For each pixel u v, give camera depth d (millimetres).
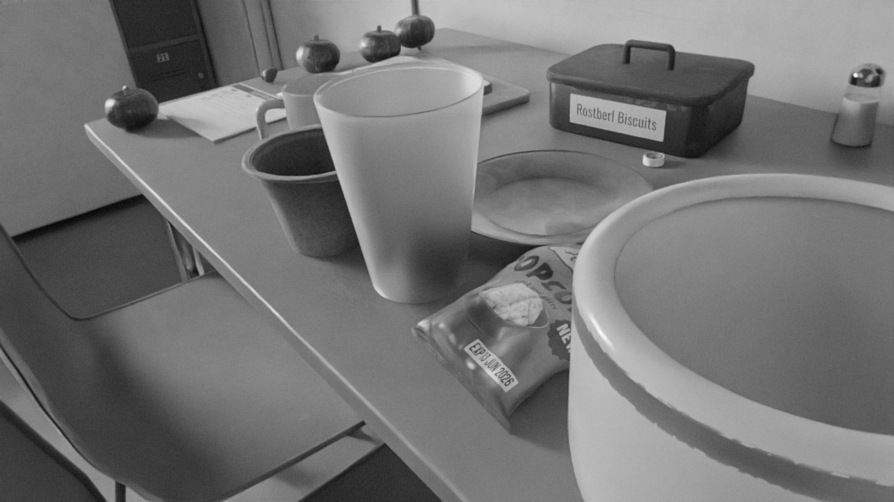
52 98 2153
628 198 643
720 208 341
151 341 988
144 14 2399
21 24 2030
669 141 738
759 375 385
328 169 667
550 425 424
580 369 272
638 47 786
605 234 298
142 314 1030
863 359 353
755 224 346
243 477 738
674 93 707
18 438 417
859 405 358
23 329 814
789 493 200
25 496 394
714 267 360
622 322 244
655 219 319
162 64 2500
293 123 753
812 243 343
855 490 190
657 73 765
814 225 338
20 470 403
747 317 376
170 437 824
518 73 1051
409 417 439
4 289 813
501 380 418
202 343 985
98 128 986
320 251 616
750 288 366
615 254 291
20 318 824
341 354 500
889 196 310
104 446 762
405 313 537
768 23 860
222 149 874
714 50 933
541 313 446
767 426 199
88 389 869
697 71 760
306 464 1354
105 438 788
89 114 2237
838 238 335
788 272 356
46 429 1500
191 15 2498
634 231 309
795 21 833
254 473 741
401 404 450
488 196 685
